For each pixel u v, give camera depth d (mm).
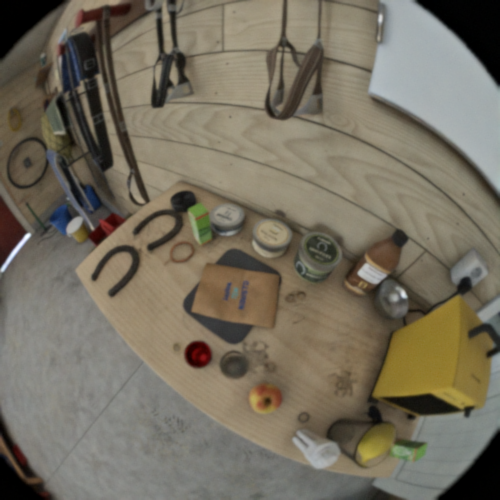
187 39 242
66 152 1171
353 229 426
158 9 129
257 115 358
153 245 503
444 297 324
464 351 117
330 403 290
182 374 329
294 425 269
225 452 736
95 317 1186
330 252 417
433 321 220
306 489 516
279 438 254
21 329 961
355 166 318
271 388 278
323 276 426
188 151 565
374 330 377
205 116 427
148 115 521
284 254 503
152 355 346
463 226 203
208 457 707
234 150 470
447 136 66
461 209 192
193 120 456
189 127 484
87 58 243
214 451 737
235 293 431
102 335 1113
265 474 631
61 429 566
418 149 202
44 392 707
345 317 401
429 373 159
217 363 347
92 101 416
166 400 916
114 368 990
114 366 998
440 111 56
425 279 351
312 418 275
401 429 211
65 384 823
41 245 1593
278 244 465
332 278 463
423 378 166
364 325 387
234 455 724
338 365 338
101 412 780
